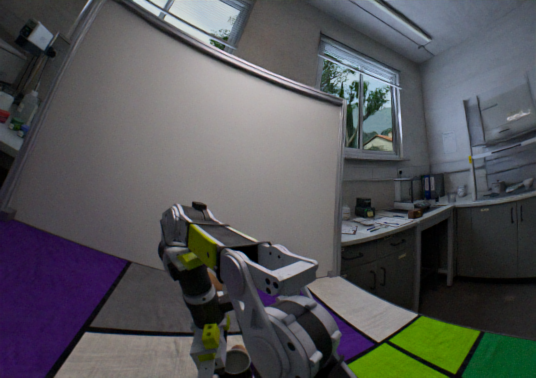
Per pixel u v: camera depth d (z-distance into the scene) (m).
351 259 0.737
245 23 1.727
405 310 0.301
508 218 1.029
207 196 0.468
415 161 2.436
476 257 1.017
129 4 0.469
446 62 3.091
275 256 0.140
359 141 2.096
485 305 0.523
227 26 1.589
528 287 0.479
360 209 1.391
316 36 2.299
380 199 1.826
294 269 0.111
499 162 1.733
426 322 0.224
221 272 0.086
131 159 0.312
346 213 1.264
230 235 0.153
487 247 1.007
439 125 2.740
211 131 0.599
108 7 0.395
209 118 0.615
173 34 0.615
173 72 0.573
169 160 0.429
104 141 0.248
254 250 0.144
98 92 0.287
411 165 2.297
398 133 2.534
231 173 0.578
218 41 1.476
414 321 0.239
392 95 2.844
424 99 3.170
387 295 0.698
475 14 2.489
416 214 1.237
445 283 1.018
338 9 2.514
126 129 0.341
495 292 0.619
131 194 0.251
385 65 2.859
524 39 2.110
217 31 1.500
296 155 0.799
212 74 0.696
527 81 1.518
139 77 0.453
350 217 1.337
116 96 0.349
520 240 0.821
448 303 0.701
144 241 0.195
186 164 0.471
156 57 0.535
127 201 0.225
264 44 1.811
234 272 0.086
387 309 0.318
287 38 2.022
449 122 2.625
